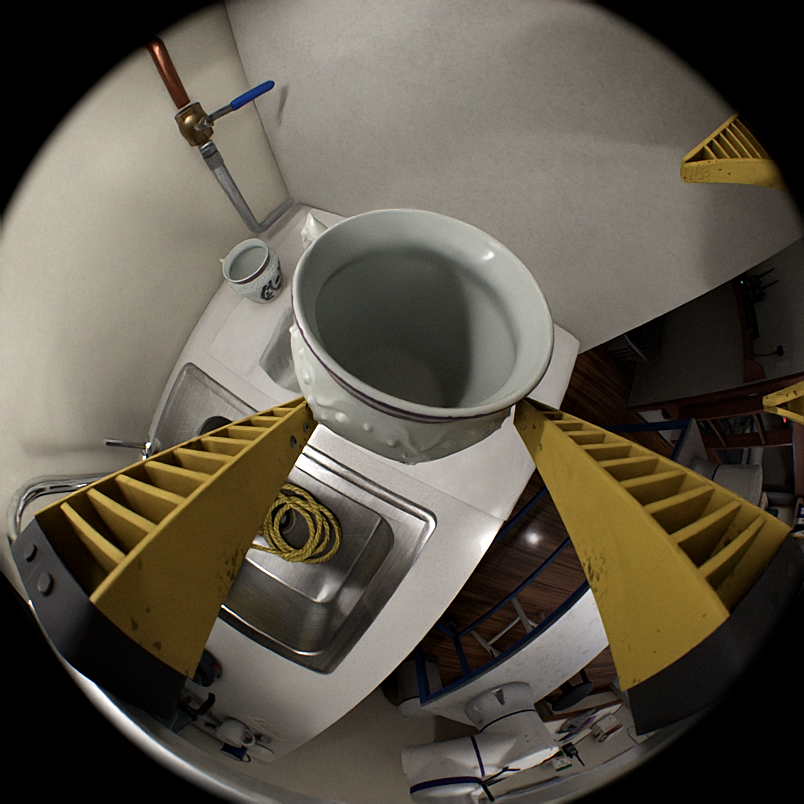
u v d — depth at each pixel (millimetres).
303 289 66
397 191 321
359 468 377
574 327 399
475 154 211
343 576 510
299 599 477
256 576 470
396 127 210
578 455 52
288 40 79
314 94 174
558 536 1251
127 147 83
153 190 166
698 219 105
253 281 324
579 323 382
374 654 335
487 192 257
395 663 333
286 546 503
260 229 355
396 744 552
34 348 88
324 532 522
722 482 354
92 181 71
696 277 158
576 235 242
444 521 372
